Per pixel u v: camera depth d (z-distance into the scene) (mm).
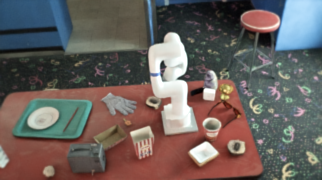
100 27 4141
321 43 3500
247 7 4361
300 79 3146
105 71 3408
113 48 3744
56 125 1808
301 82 3110
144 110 1871
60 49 3766
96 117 1846
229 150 1596
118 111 1876
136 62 3506
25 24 3459
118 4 4632
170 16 4274
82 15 4425
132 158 1610
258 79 3179
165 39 1595
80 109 1900
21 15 3386
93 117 1848
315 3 3169
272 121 2740
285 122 2723
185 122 1715
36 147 1696
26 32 3511
